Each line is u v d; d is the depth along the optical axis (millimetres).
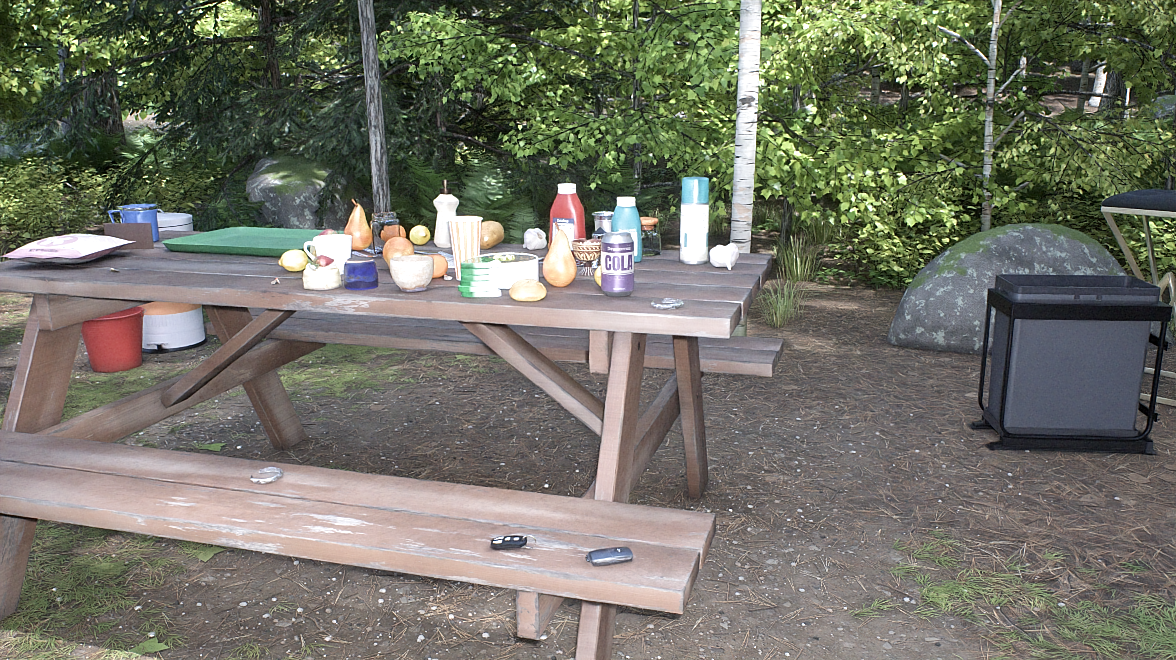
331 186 6221
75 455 1925
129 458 1907
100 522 1679
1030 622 2078
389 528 1590
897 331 4368
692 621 2093
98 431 2304
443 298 1862
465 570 1481
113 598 2203
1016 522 2566
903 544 2443
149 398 2462
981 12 6286
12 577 2139
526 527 1597
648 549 1510
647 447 2170
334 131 5571
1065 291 2956
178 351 4360
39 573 2326
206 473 1828
